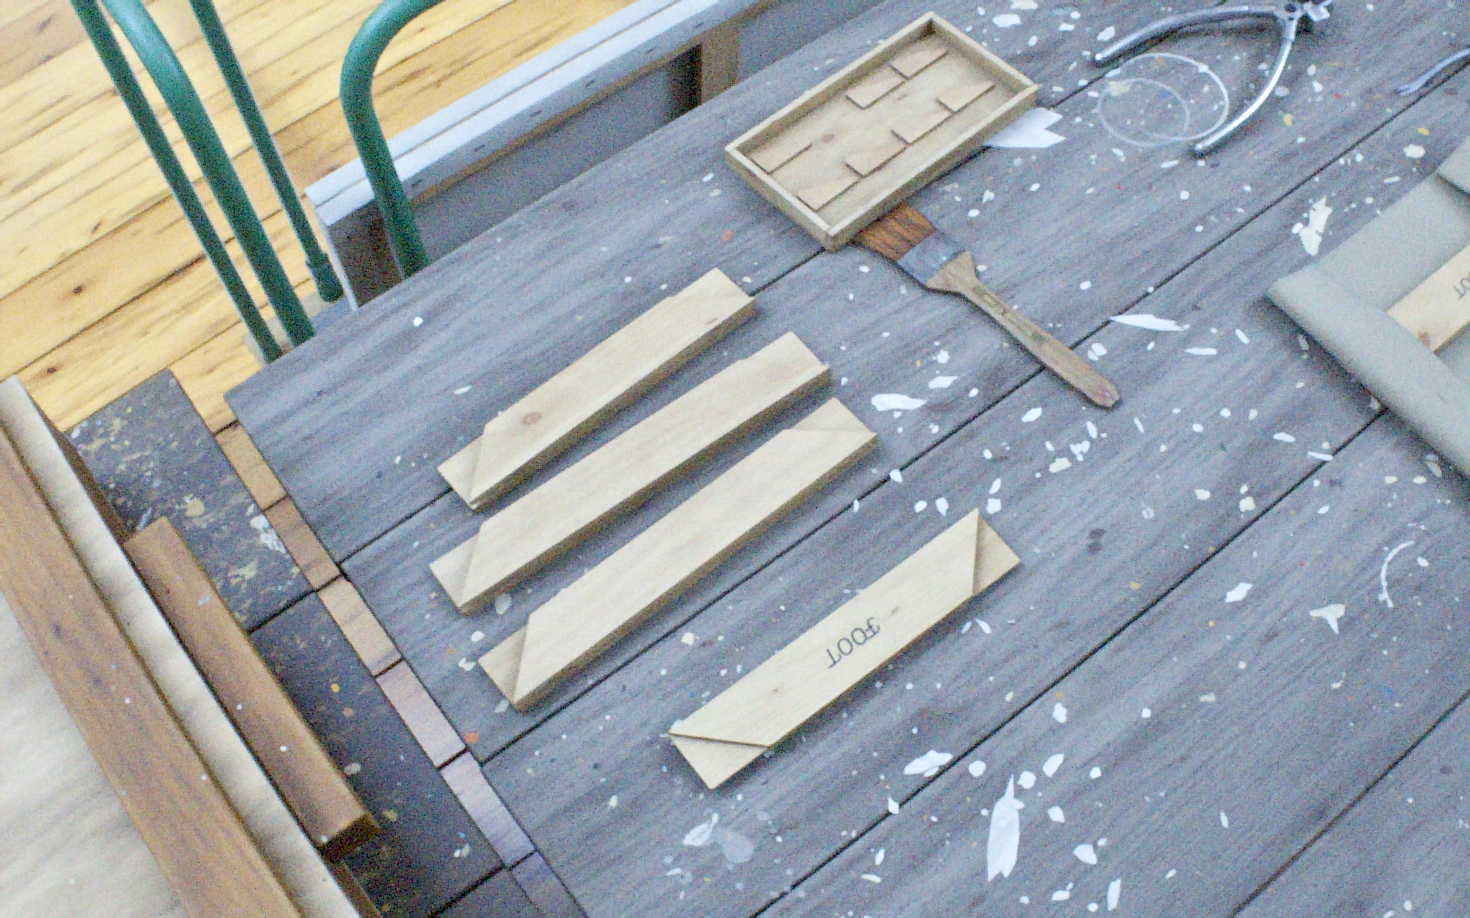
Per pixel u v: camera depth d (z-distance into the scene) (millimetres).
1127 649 932
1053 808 882
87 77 2363
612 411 1029
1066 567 962
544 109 1240
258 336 1783
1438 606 935
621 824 889
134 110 1427
